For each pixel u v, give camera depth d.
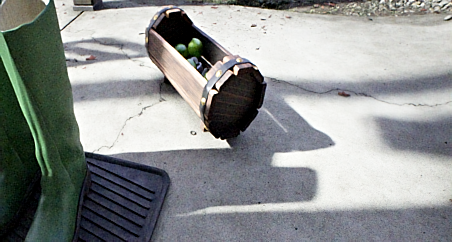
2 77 0.450
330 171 0.669
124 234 0.577
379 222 0.577
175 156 0.706
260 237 0.567
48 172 0.501
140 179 0.659
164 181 0.650
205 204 0.618
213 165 0.685
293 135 0.750
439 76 0.915
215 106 0.632
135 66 0.993
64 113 0.453
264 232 0.573
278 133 0.755
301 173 0.666
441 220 0.573
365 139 0.740
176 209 0.613
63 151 0.490
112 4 1.464
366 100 0.854
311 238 0.560
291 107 0.830
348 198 0.618
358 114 0.810
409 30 1.146
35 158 0.616
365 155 0.702
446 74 0.919
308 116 0.803
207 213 0.605
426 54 1.012
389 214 0.588
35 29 0.328
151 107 0.832
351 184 0.643
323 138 0.743
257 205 0.613
